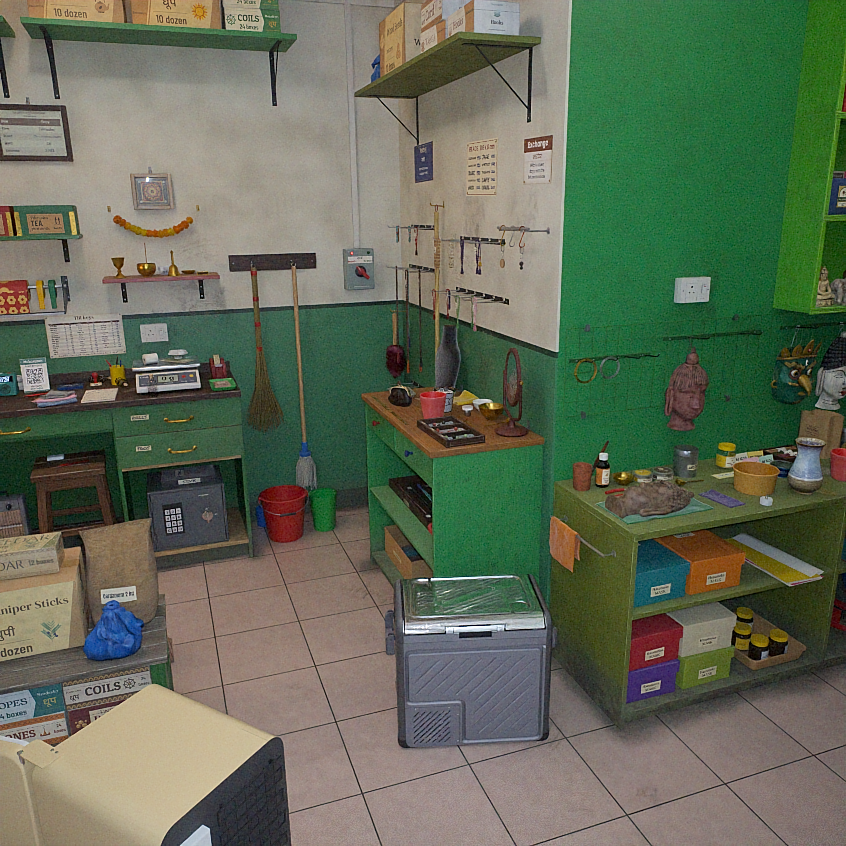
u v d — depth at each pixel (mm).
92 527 3359
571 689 2641
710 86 2474
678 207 2554
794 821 2063
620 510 2341
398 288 4055
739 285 2728
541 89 2445
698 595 2433
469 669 2287
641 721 2472
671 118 2457
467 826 2061
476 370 3208
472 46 2445
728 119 2530
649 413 2742
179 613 3178
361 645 2926
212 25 3182
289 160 3693
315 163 3739
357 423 4180
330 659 2838
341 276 3932
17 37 3191
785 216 2703
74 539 3823
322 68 3633
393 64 2985
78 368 3617
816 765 2268
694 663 2515
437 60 2667
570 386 2597
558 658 2792
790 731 2416
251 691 2655
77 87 3312
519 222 2690
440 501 2611
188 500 3522
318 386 4048
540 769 2267
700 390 2666
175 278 3478
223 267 3721
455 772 2260
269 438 4031
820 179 2546
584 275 2501
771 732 2412
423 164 3540
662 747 2352
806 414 2912
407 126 3702
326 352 4013
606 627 2442
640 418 2735
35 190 3362
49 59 3157
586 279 2507
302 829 2059
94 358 3629
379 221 3924
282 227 3766
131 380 3644
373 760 2314
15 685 2049
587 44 2293
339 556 3682
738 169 2596
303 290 3884
